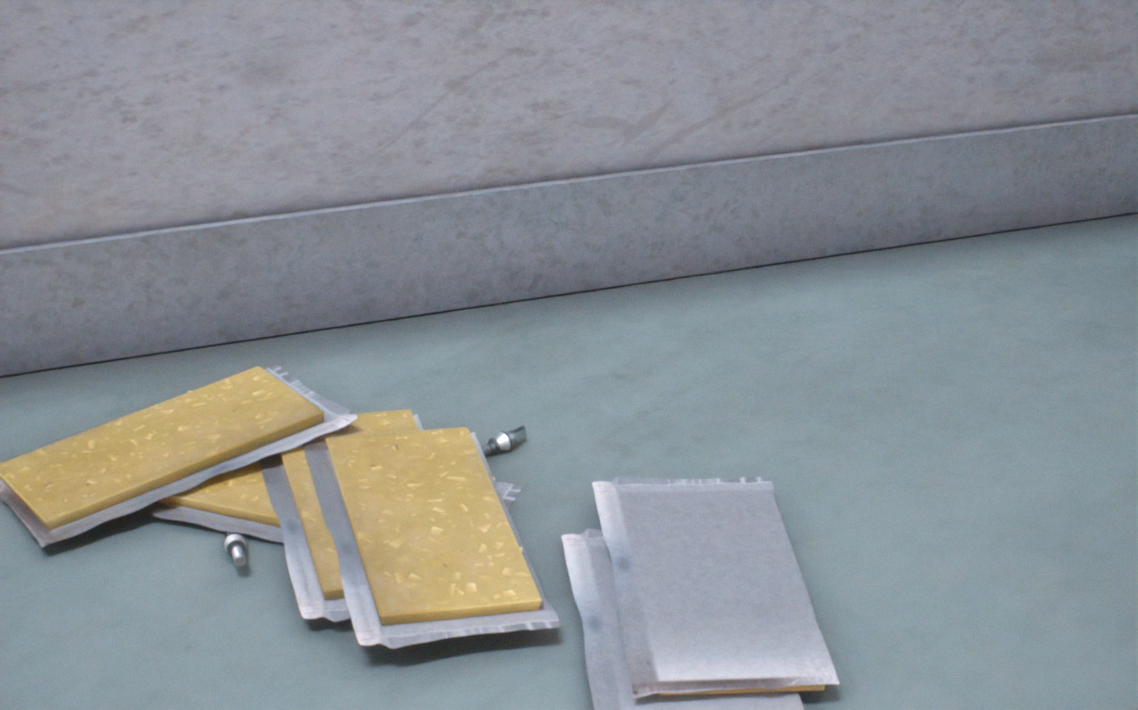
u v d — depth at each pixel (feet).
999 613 3.000
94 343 3.593
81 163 3.444
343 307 3.772
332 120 3.604
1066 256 4.264
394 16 3.557
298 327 3.752
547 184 3.831
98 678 2.754
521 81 3.725
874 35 4.003
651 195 3.938
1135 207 4.495
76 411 3.450
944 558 3.137
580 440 3.436
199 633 2.865
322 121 3.597
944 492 3.325
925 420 3.555
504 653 2.857
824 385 3.662
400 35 3.580
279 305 3.713
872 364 3.749
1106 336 3.907
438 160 3.733
